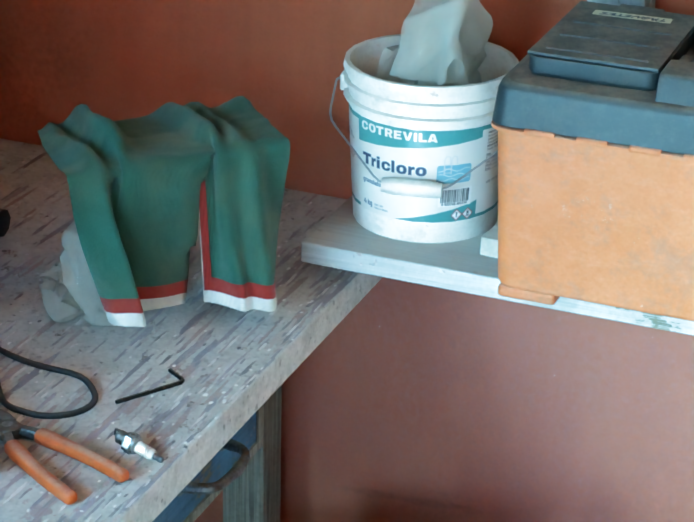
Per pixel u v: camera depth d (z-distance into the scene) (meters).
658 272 1.934
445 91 2.055
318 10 2.335
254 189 2.005
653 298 1.948
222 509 2.688
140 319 1.939
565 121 1.900
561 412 2.421
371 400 2.523
